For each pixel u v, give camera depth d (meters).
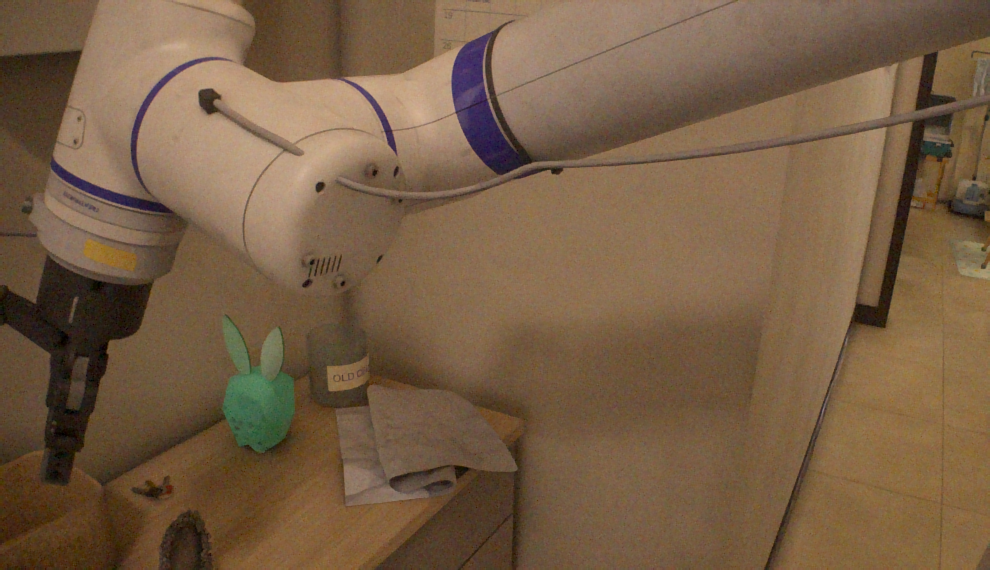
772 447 1.455
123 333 0.507
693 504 1.139
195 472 0.938
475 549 1.098
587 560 1.256
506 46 0.460
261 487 0.925
